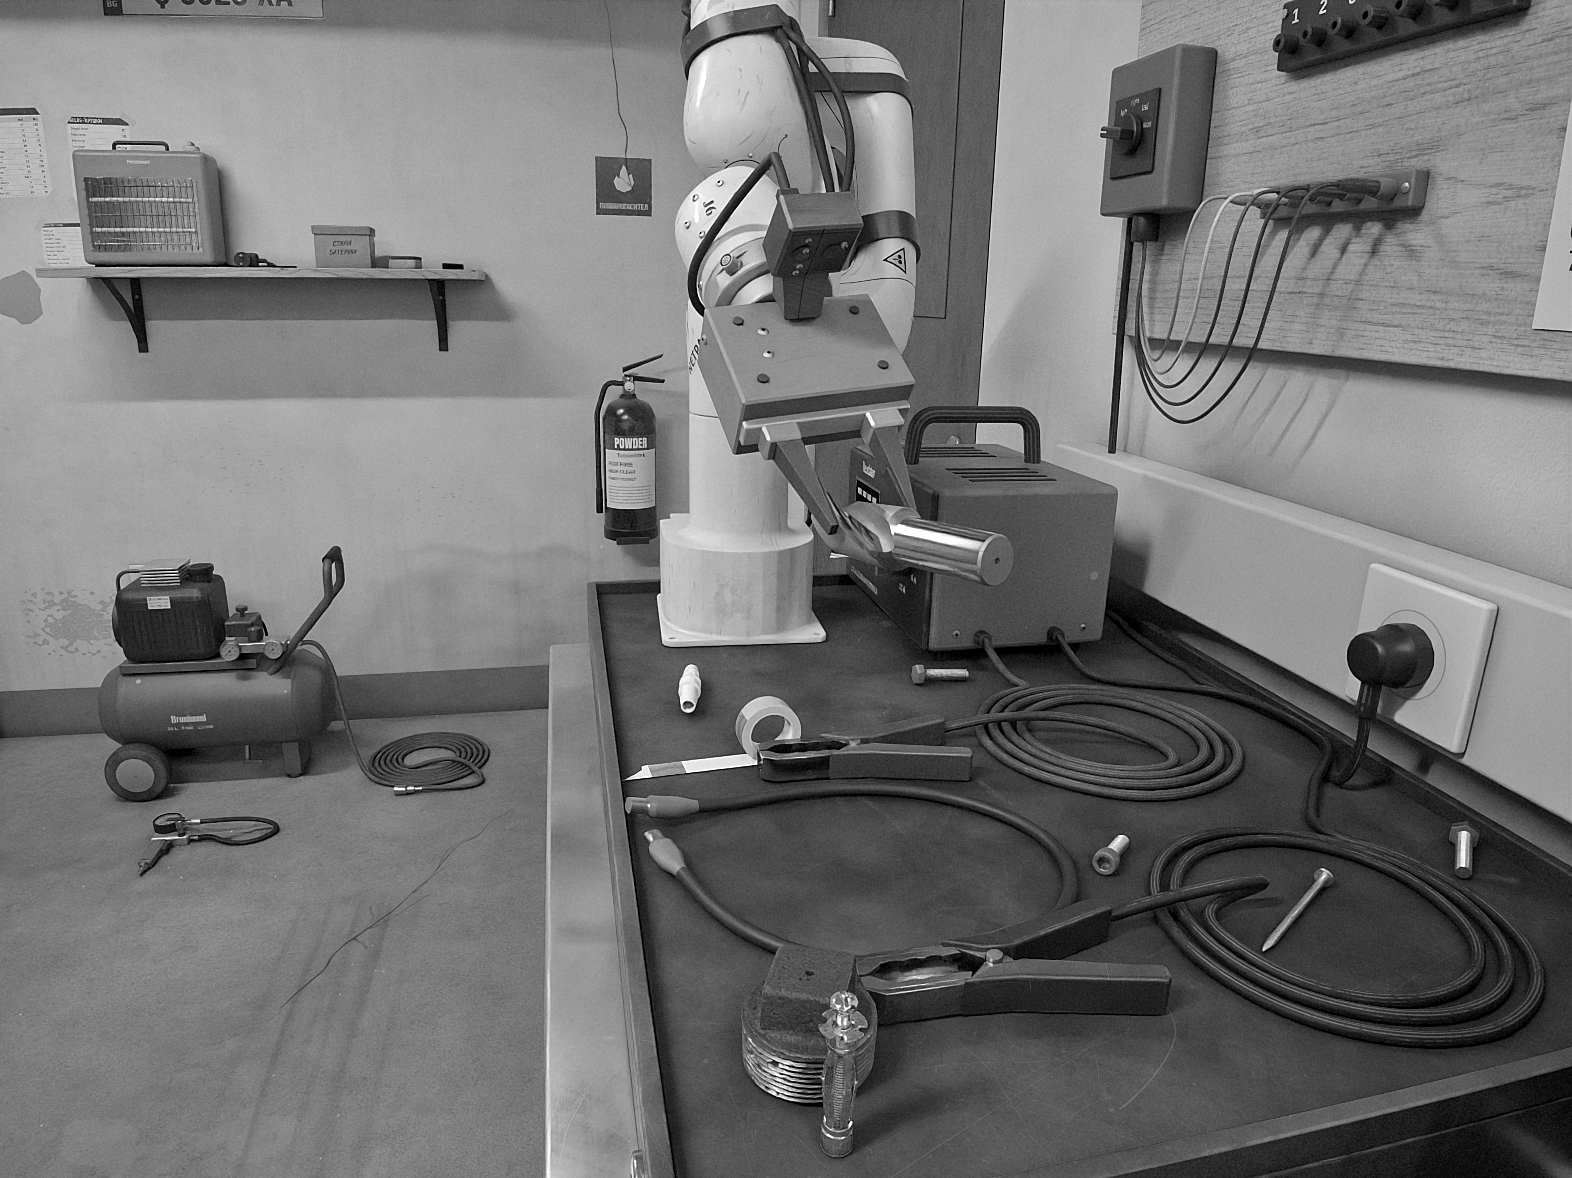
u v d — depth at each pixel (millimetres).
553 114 2557
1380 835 515
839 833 509
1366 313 602
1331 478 661
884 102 756
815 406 545
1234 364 756
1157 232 796
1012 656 770
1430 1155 333
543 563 2878
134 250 2292
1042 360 1065
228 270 2259
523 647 2933
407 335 2627
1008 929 404
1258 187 692
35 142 2306
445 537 2795
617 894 436
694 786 554
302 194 2476
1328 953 418
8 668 2622
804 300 555
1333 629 606
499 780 2552
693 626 782
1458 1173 340
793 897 454
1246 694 700
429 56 2454
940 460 832
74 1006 1672
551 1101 372
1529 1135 344
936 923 437
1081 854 494
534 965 1850
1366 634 528
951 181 1332
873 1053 348
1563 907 450
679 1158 311
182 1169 1365
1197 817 532
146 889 2022
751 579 764
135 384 2507
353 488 2703
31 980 1728
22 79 2262
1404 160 565
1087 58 942
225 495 2632
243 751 2654
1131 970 380
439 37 2447
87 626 2639
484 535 2818
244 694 2391
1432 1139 330
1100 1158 302
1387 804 548
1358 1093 340
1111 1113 333
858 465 885
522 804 2436
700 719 642
